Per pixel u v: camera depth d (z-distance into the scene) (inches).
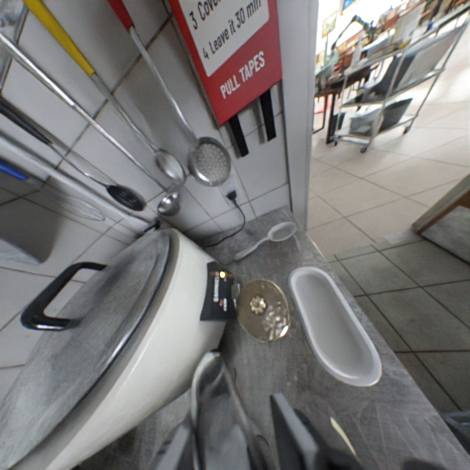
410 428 5.60
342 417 6.51
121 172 13.67
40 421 4.56
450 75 69.90
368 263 35.35
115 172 13.62
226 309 9.95
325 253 42.59
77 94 9.17
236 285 11.99
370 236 39.31
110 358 4.94
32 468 4.17
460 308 24.27
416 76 44.82
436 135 50.48
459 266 27.45
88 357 5.30
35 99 9.20
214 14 6.42
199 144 11.09
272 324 7.07
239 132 10.71
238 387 9.09
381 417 6.04
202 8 6.28
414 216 37.07
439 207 29.28
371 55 48.16
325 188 61.68
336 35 177.74
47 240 13.75
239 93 8.66
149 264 8.11
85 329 5.89
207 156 12.02
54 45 7.61
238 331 11.39
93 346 5.48
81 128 10.63
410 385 6.19
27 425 4.72
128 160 12.81
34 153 11.73
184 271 7.91
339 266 38.27
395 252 34.05
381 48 48.65
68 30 7.28
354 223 44.22
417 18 39.92
